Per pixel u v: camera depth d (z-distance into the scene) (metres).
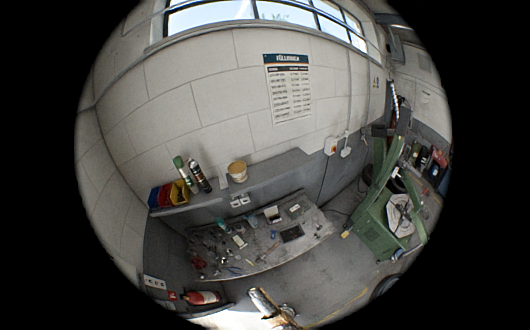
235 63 0.504
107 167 0.268
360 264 0.640
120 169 0.398
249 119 0.669
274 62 0.566
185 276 0.434
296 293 0.602
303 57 0.603
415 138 1.415
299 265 0.995
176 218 0.755
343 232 1.127
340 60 0.705
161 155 0.536
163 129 0.492
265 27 0.446
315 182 1.250
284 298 0.557
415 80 0.813
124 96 0.290
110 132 0.290
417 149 1.235
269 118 0.712
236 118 0.638
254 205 1.013
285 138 0.819
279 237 0.801
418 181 1.027
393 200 0.759
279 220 0.935
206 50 0.416
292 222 0.905
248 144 0.733
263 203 1.047
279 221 0.937
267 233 0.850
